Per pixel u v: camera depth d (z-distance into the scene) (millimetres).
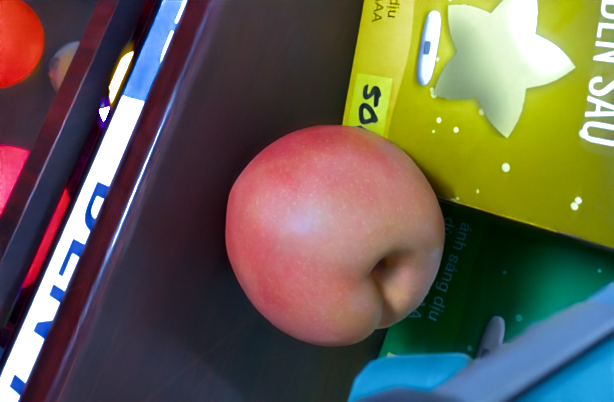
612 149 292
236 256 304
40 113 898
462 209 423
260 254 291
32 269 746
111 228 303
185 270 320
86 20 930
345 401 393
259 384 352
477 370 95
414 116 351
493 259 400
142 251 305
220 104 327
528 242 394
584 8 309
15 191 436
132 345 305
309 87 363
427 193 302
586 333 97
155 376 313
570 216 297
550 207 303
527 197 310
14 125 878
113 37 453
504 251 398
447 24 349
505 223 406
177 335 319
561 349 95
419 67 355
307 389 374
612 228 287
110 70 453
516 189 313
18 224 422
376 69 371
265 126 345
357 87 376
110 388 299
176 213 315
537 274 383
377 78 369
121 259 299
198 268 324
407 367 150
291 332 297
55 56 899
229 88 330
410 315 409
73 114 438
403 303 299
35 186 427
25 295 892
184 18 330
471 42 339
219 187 329
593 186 294
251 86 338
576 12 310
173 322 318
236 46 331
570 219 297
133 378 306
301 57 358
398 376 149
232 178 334
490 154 323
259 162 312
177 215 315
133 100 436
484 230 410
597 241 289
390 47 368
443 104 343
